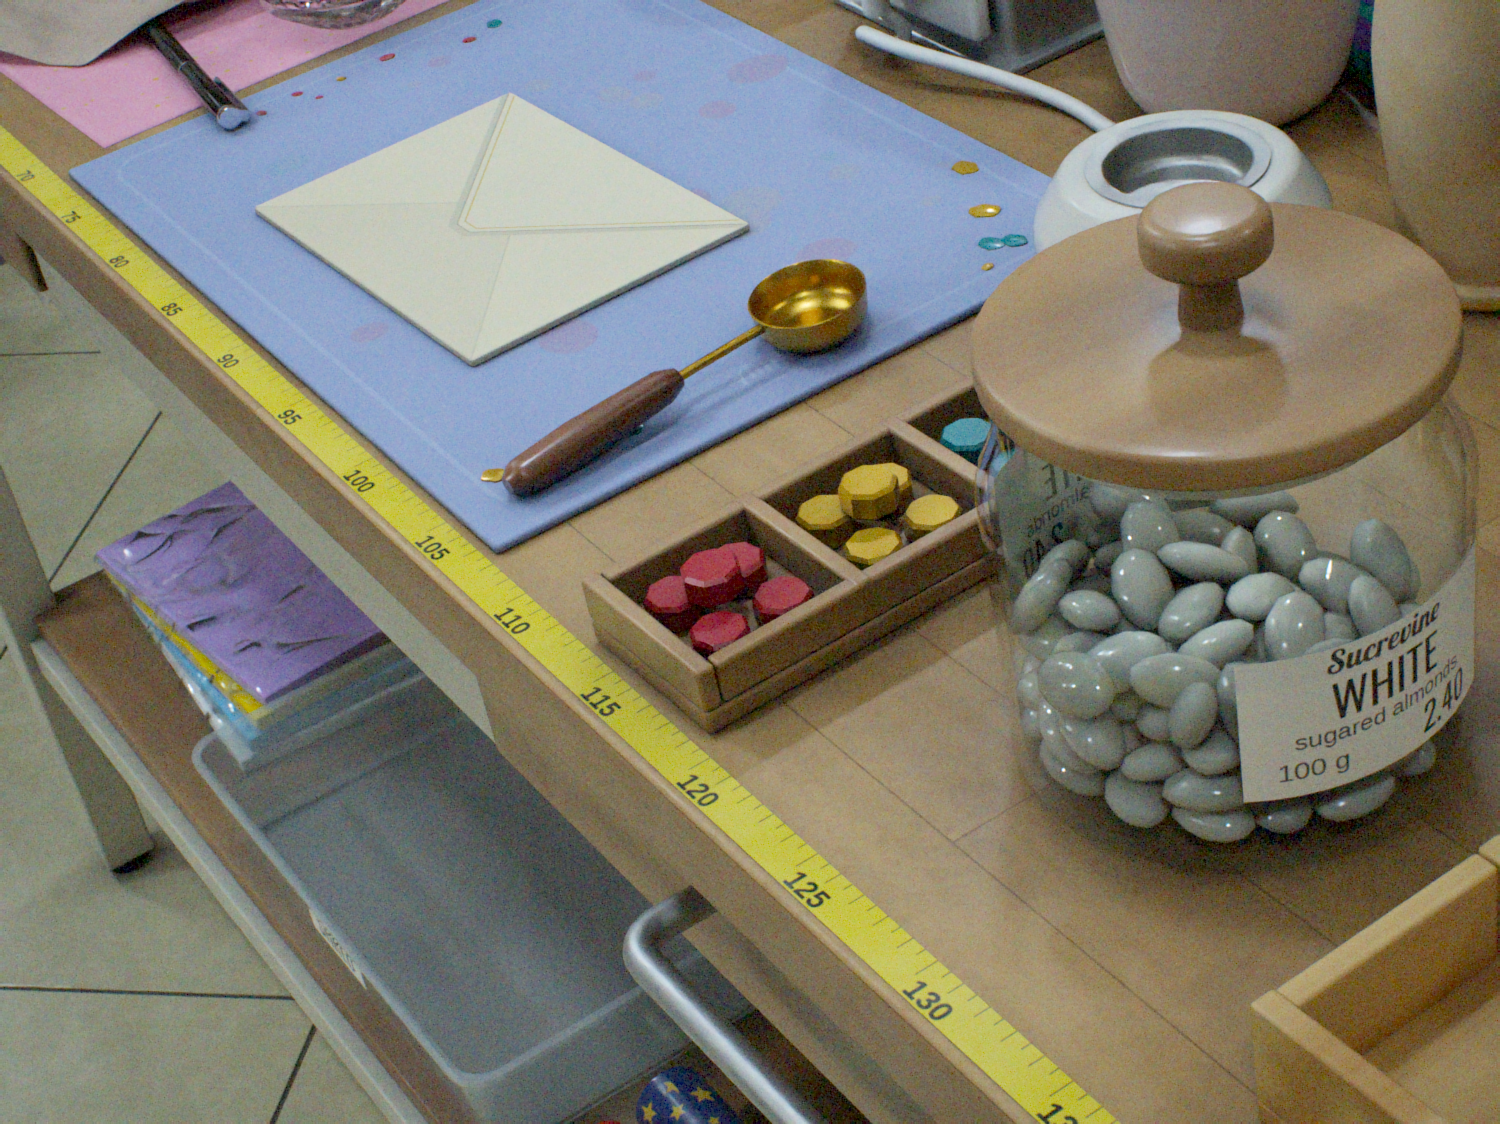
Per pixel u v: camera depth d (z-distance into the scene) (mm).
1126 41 900
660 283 892
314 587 1813
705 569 717
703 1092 1384
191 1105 1865
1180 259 576
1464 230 785
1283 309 597
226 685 1761
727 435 813
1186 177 818
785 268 855
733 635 706
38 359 2780
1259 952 606
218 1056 1900
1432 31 750
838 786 676
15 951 2027
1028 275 627
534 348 870
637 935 764
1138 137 821
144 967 1989
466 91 1038
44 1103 1890
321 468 838
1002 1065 590
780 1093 707
